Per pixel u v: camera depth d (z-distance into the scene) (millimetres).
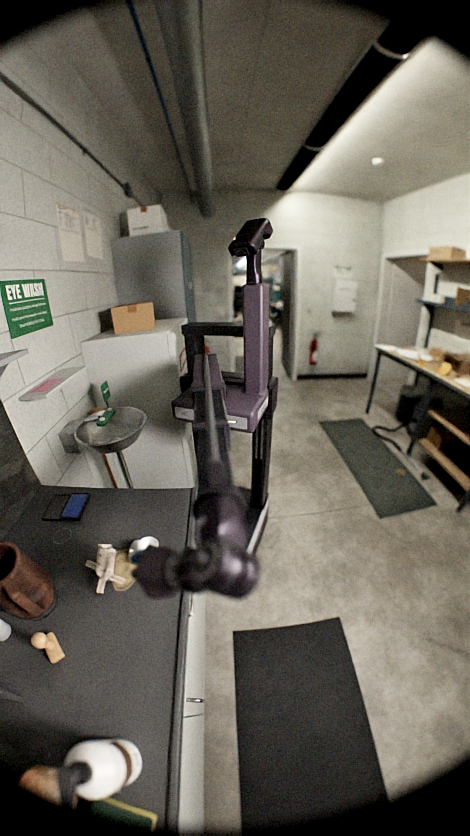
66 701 246
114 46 482
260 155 1795
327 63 618
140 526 647
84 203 1016
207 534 297
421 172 1564
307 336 3691
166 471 1513
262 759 469
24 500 679
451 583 998
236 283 14712
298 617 1046
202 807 270
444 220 1781
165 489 780
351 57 540
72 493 737
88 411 1207
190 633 614
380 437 2423
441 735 368
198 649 704
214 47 571
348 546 1396
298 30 436
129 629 395
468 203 1413
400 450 2175
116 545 586
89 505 711
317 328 3632
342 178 2127
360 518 1580
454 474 1554
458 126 769
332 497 1794
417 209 2106
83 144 865
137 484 1565
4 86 307
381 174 1840
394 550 1302
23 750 145
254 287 816
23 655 301
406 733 435
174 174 2143
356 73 620
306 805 279
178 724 238
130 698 273
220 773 427
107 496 749
